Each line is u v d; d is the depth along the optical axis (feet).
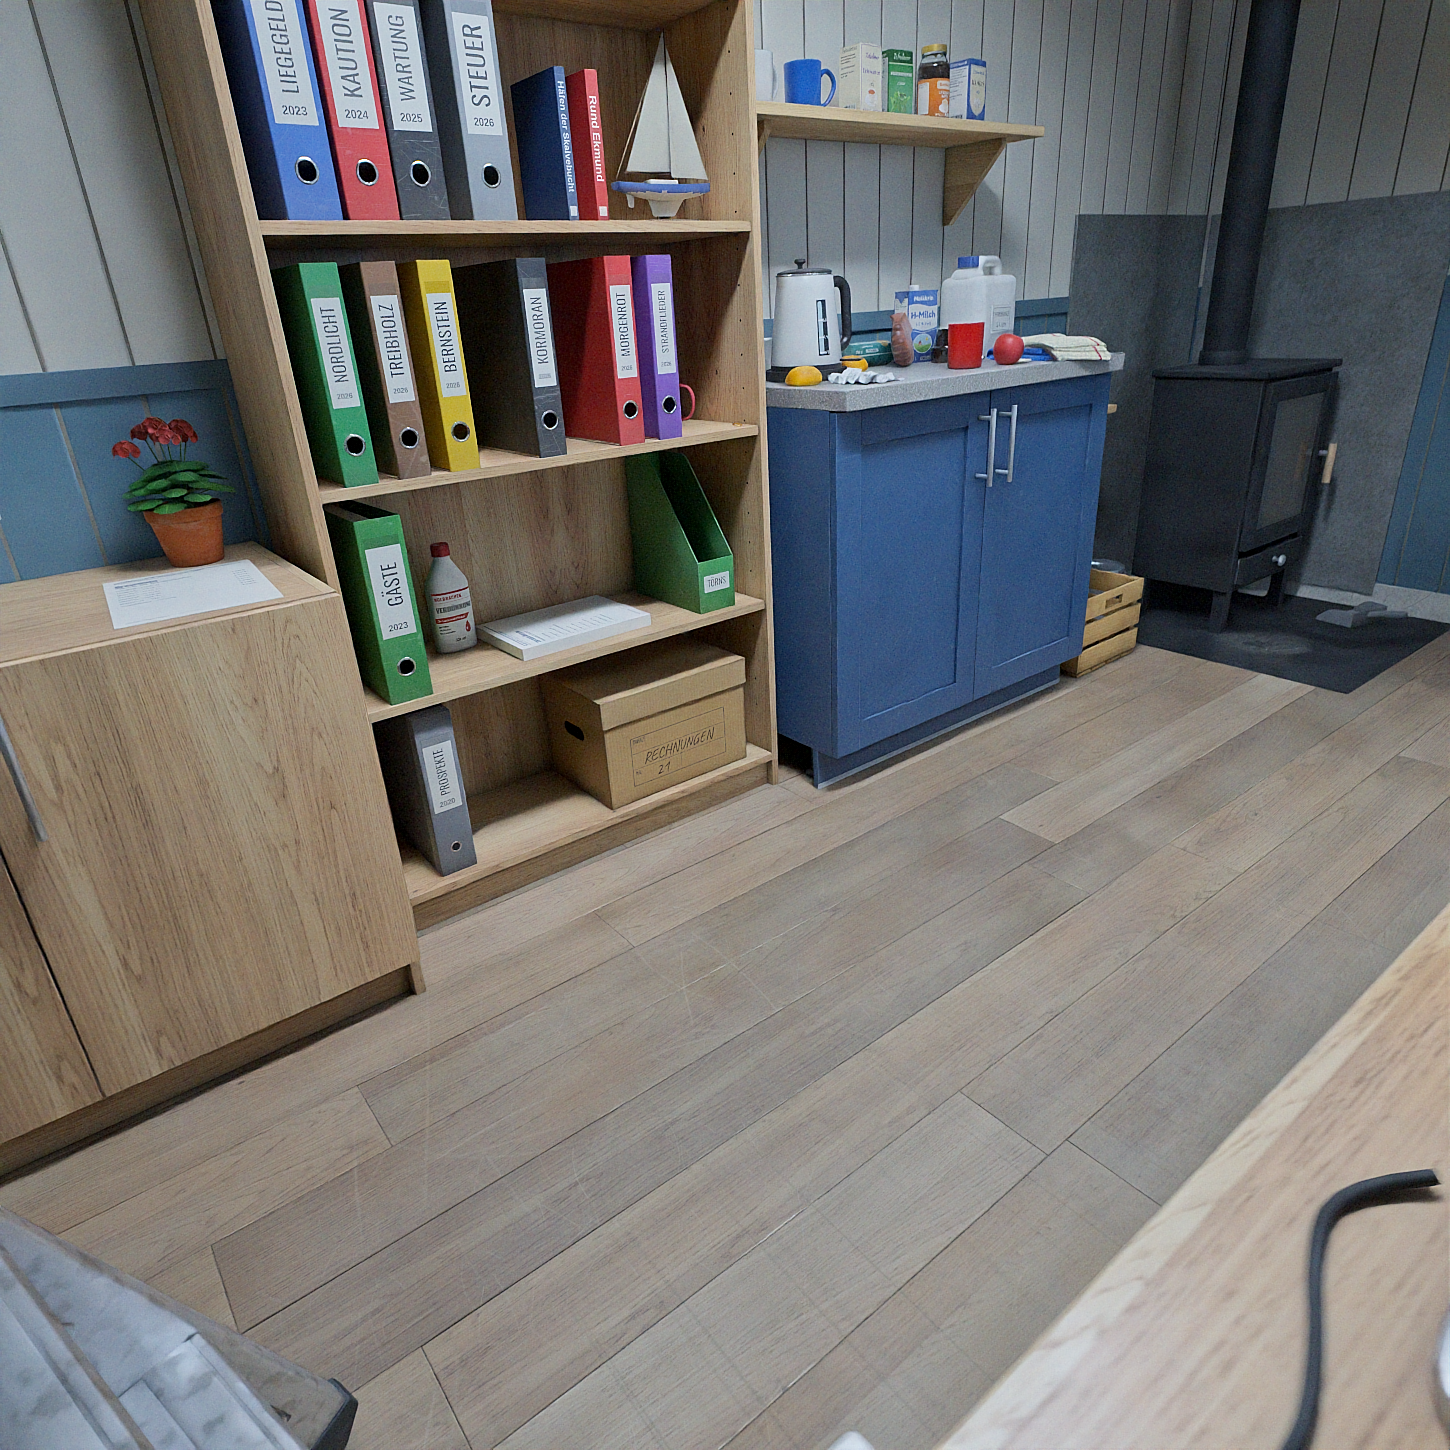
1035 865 6.245
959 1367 3.366
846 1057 4.764
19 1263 2.233
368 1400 3.371
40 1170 4.385
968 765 7.600
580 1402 3.327
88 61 4.560
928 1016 5.001
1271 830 6.479
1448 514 9.710
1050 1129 4.290
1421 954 1.609
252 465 5.499
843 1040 4.874
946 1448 0.963
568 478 6.686
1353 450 10.178
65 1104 4.307
